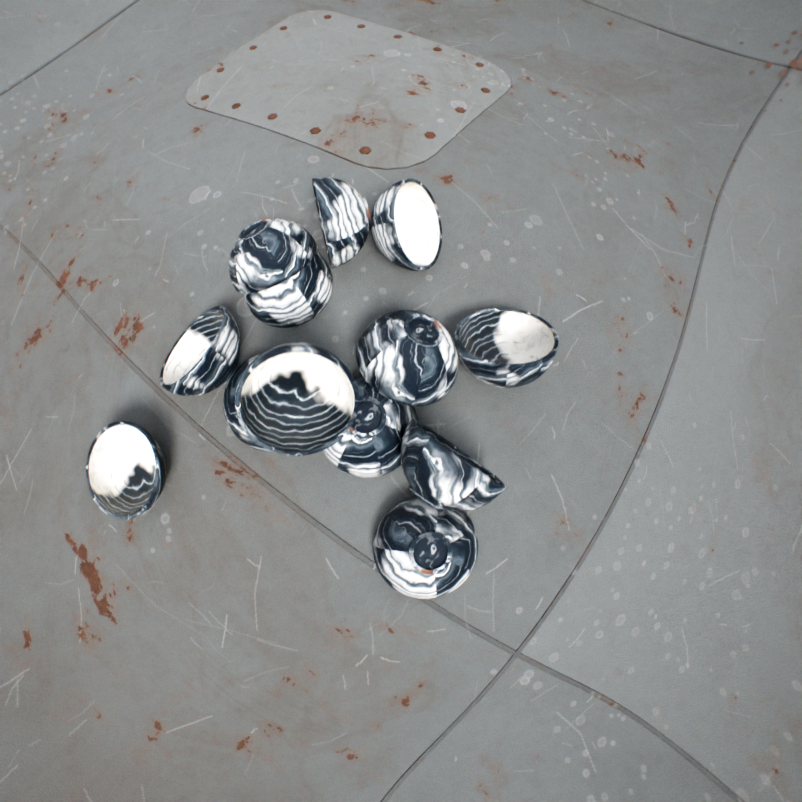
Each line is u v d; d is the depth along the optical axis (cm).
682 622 35.4
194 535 39.2
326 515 39.7
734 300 45.2
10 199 52.3
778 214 49.2
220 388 42.9
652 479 39.7
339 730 33.9
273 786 32.0
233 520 39.6
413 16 62.0
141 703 34.1
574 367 42.9
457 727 33.8
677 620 35.5
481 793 31.6
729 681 33.6
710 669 33.9
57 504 39.7
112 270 47.2
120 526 39.3
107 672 34.9
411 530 35.1
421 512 36.1
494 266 45.9
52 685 34.5
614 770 31.8
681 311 44.6
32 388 43.4
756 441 40.2
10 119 57.2
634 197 49.2
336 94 53.9
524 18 62.1
